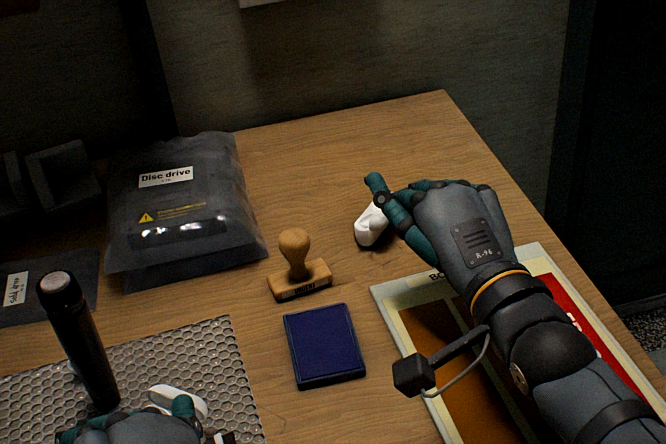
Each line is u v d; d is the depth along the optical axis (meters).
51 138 0.992
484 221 0.647
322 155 0.980
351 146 0.991
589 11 1.081
